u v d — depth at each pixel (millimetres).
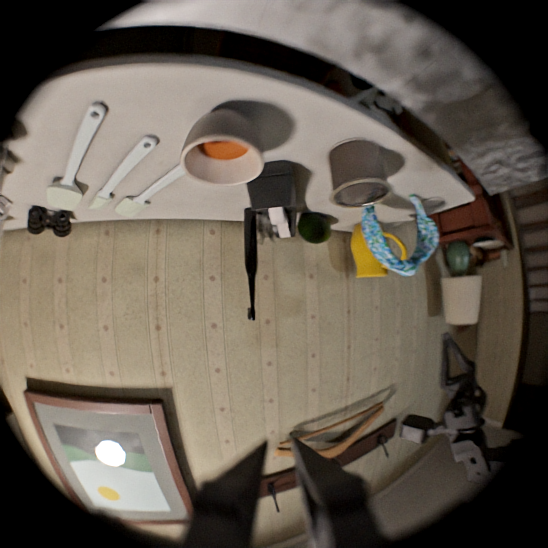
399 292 661
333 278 554
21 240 263
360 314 582
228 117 124
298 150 210
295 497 455
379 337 608
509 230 798
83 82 69
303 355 504
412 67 95
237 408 432
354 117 150
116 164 186
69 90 68
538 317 1208
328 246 557
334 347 540
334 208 393
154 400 360
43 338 277
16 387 215
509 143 128
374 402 590
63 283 313
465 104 110
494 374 843
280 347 484
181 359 401
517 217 914
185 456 369
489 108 98
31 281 275
